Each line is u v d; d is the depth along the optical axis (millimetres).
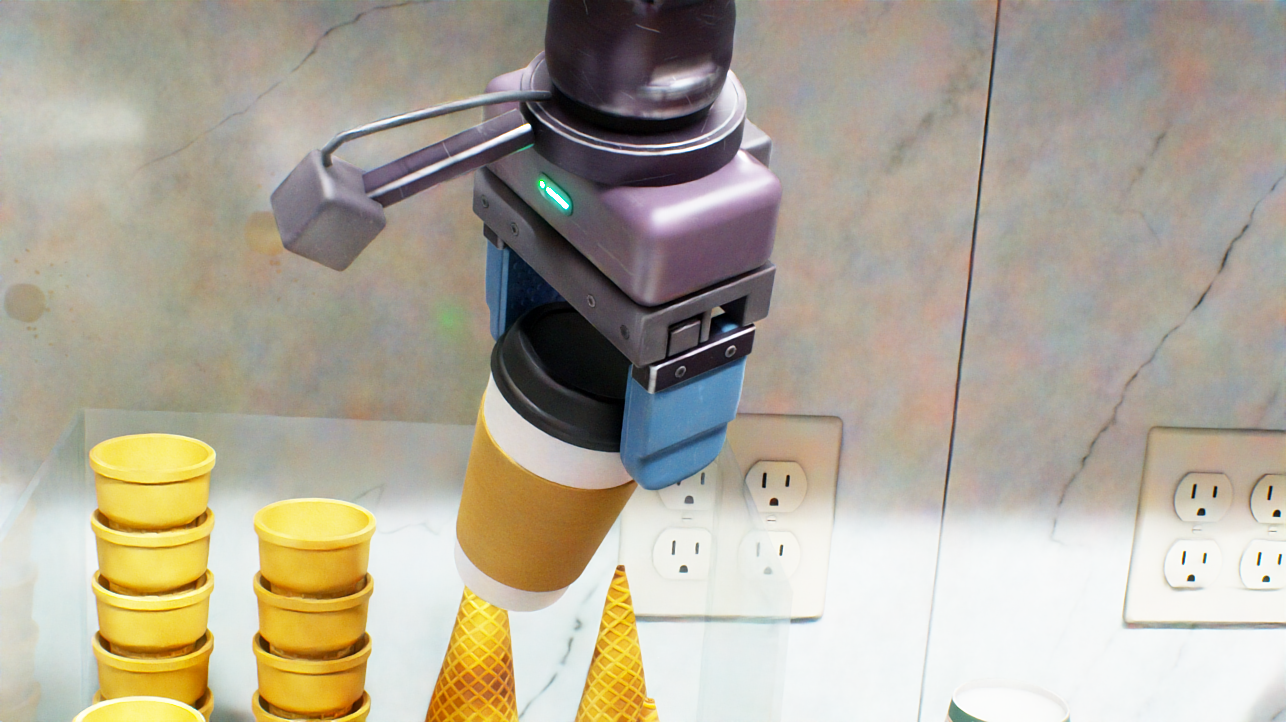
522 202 634
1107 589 1102
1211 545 1094
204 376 1011
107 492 848
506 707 903
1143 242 1050
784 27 998
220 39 967
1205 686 1126
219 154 982
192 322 1002
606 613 910
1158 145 1037
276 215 578
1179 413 1079
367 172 585
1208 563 1097
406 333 1017
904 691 1104
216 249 994
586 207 597
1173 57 1025
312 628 871
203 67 969
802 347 1044
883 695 1103
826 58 1004
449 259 1009
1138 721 1127
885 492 1071
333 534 909
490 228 665
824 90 1009
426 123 990
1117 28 1018
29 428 1007
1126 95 1028
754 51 999
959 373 1060
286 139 984
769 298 625
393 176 581
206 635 895
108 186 979
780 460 1053
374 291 1009
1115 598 1104
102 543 856
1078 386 1068
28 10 952
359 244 579
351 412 1025
